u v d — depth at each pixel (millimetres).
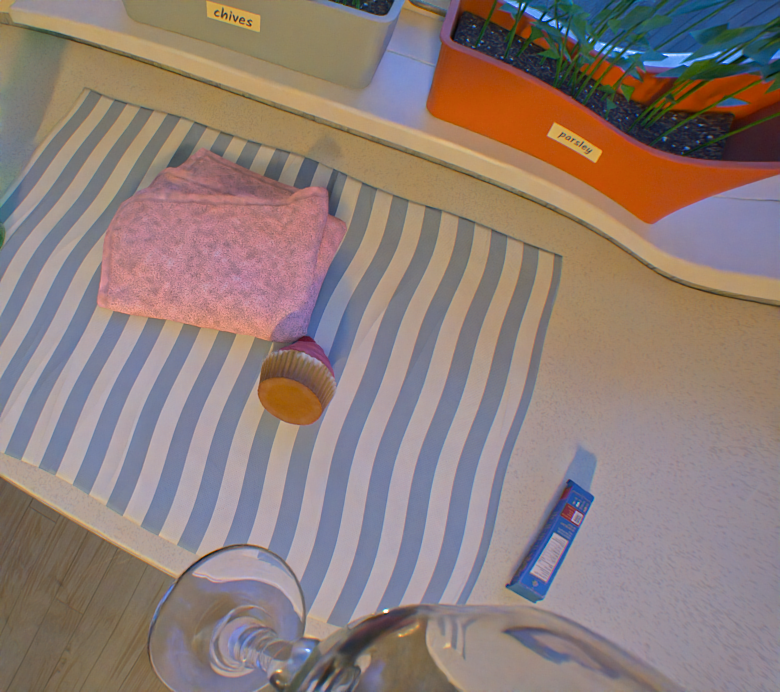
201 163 551
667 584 378
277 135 580
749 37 283
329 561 404
